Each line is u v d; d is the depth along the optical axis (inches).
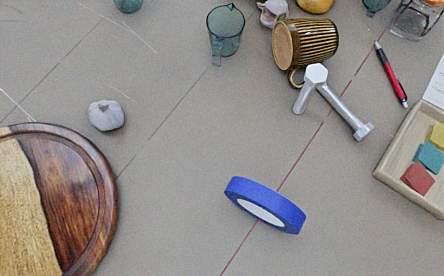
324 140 25.16
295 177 24.29
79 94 25.87
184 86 26.24
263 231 23.14
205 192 23.85
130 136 24.96
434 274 22.53
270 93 26.21
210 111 25.67
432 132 24.37
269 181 24.17
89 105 25.62
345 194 24.00
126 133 25.02
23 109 25.42
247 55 27.16
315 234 23.15
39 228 22.04
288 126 25.43
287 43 24.53
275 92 26.24
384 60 26.74
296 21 24.30
